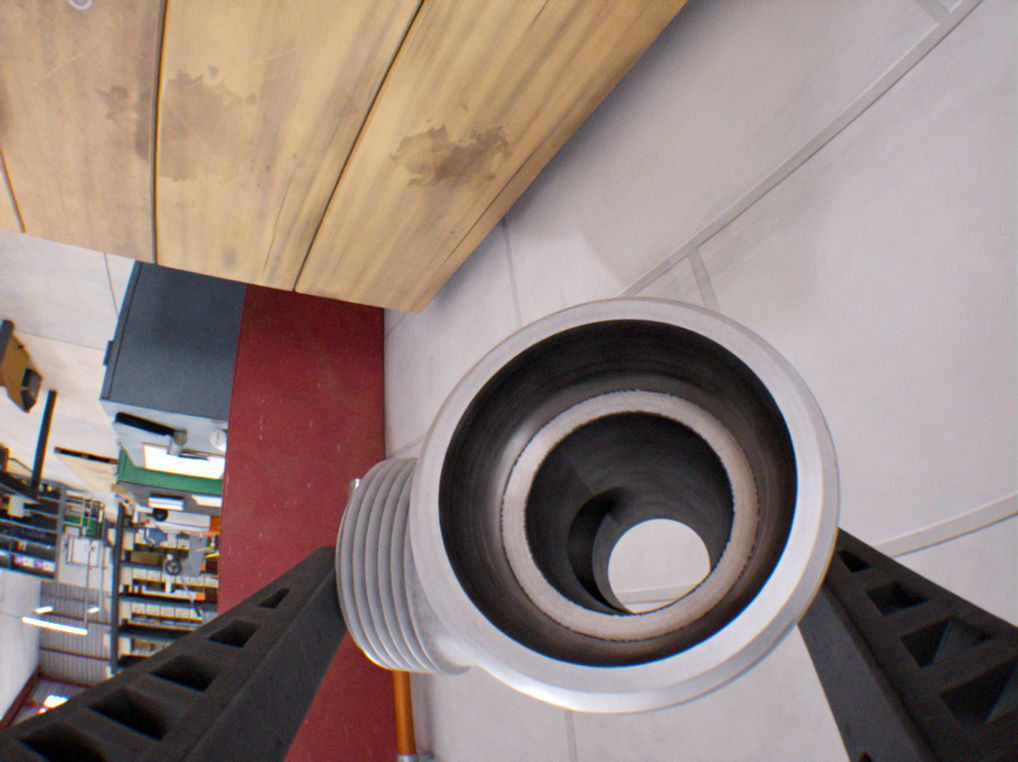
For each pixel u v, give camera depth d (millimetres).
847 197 221
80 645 11061
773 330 248
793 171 253
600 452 59
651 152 363
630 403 51
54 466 5694
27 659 9063
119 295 2114
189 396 845
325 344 780
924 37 185
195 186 423
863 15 218
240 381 683
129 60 308
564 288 428
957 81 169
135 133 363
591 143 433
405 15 316
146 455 1083
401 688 460
